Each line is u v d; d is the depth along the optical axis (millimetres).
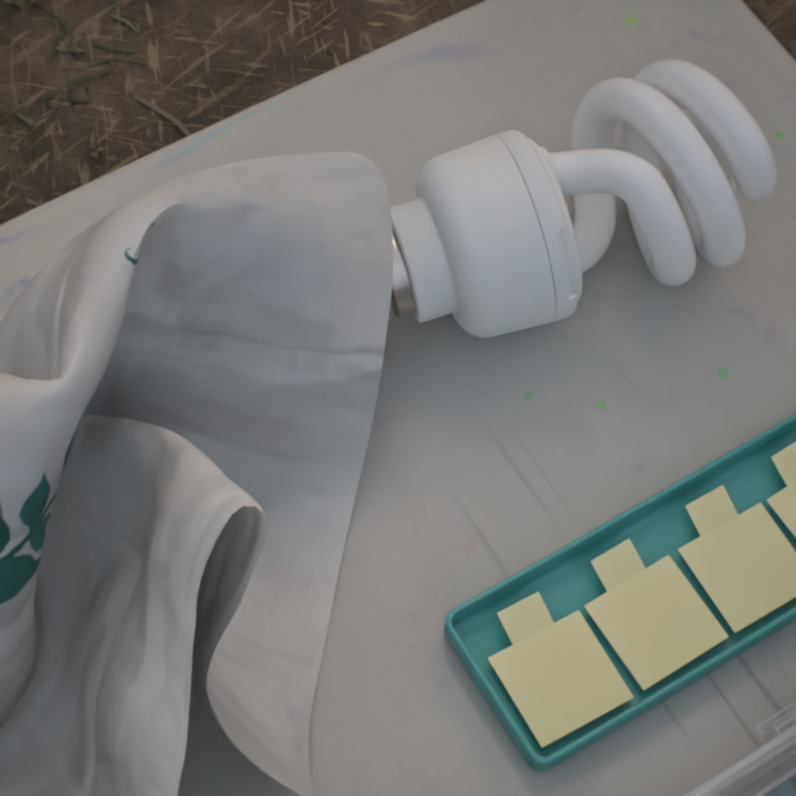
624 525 441
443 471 451
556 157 443
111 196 489
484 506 446
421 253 437
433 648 428
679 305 476
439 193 435
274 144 498
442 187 435
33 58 1435
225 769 412
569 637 425
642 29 521
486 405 460
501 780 413
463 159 439
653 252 441
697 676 419
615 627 427
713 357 468
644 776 414
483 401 461
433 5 1469
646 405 461
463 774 413
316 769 413
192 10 1461
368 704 421
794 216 491
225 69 1432
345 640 429
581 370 466
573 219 488
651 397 462
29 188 1373
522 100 507
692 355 469
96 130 1401
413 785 412
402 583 436
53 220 485
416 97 507
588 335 471
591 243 463
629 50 517
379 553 440
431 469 451
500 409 460
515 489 449
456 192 432
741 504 446
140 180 491
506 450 454
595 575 436
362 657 427
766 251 485
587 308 475
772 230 488
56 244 481
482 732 418
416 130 502
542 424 458
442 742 417
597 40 519
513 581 427
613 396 462
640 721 420
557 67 514
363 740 417
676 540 441
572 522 445
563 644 424
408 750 416
